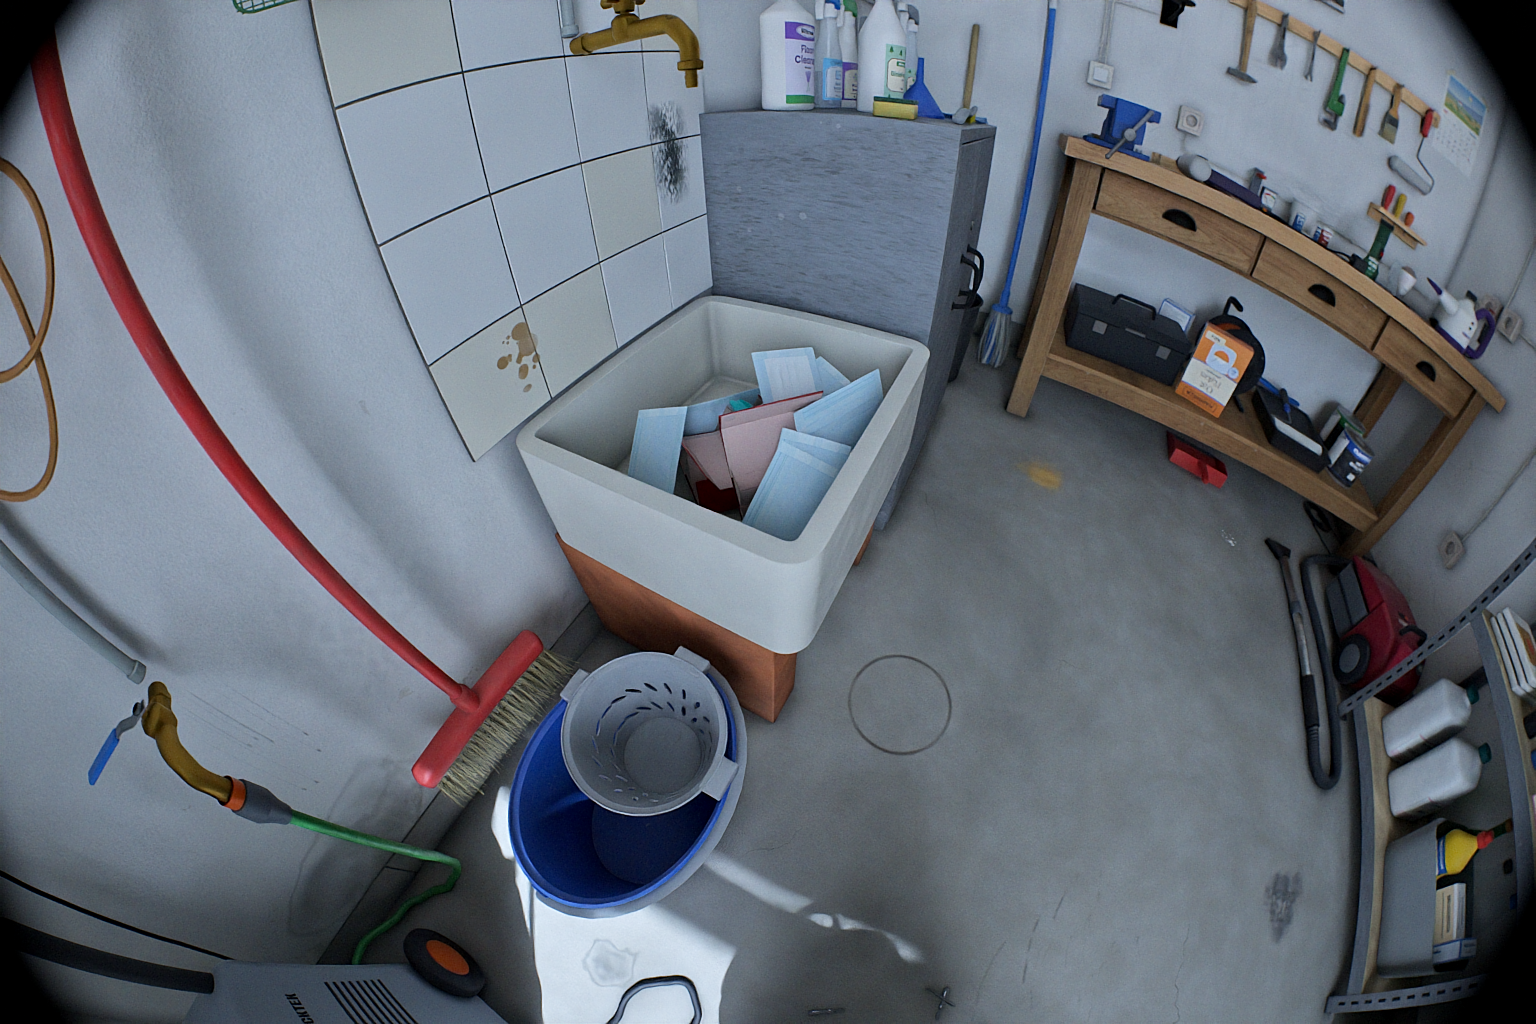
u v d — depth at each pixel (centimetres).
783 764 80.1
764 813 74.3
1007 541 111.3
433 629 58.5
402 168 32.3
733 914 62.7
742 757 58.9
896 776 77.4
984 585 103.3
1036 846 65.7
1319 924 35.1
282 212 24.3
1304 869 45.2
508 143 41.0
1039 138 111.7
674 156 64.7
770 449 65.7
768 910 63.0
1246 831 56.3
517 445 59.0
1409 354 49.9
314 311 31.5
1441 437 50.0
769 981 54.9
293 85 18.6
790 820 73.3
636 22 33.9
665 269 75.6
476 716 57.7
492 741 62.5
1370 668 59.4
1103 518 115.1
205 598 27.5
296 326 30.4
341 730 46.1
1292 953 34.3
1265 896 45.5
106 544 16.9
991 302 171.1
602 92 47.5
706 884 66.1
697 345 87.8
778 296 84.4
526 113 40.7
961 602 100.8
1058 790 71.8
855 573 107.0
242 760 32.0
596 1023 48.7
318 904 41.5
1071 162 111.4
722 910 63.1
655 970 55.9
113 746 13.6
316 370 34.0
